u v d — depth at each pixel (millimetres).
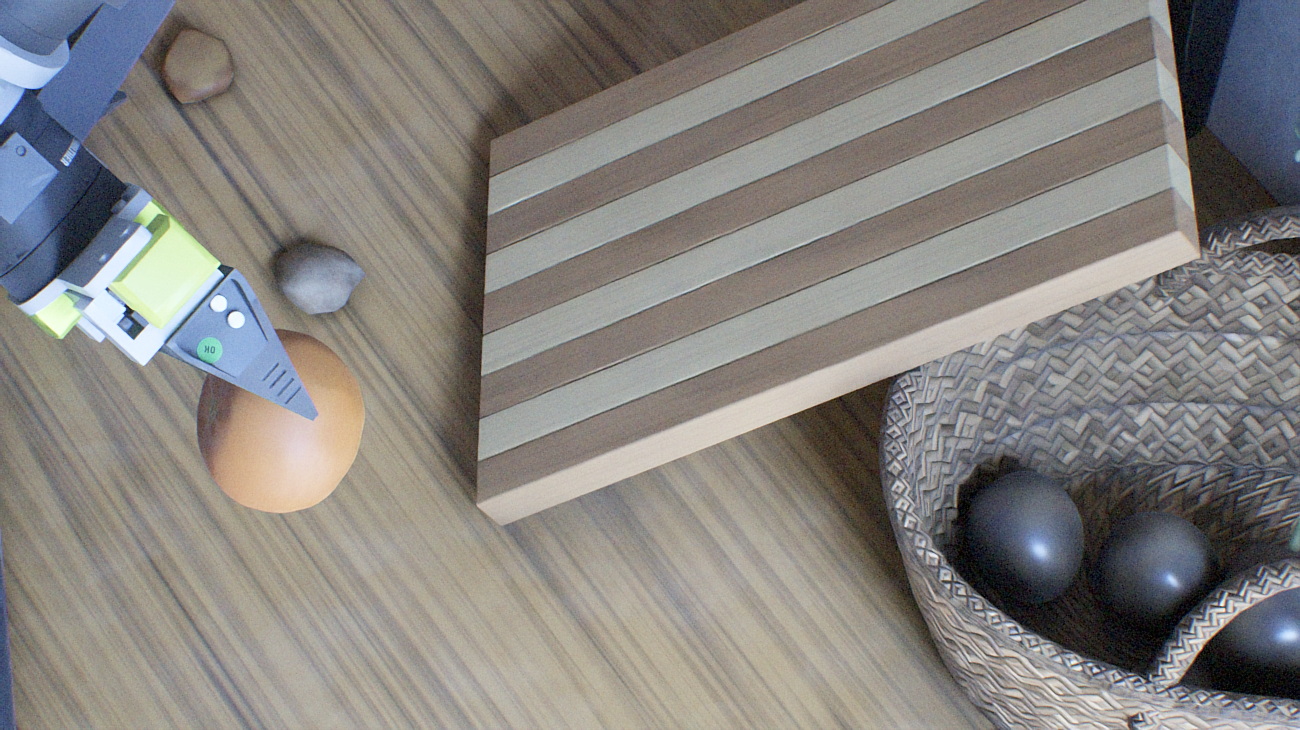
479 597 1373
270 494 1175
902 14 1378
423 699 1346
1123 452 1406
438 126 1508
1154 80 1278
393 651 1357
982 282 1273
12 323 1440
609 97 1455
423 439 1415
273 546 1383
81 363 1430
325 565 1379
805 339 1310
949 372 1324
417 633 1363
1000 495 1349
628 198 1413
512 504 1366
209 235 1470
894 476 1269
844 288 1313
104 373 1428
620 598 1375
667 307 1364
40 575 1371
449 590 1374
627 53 1535
